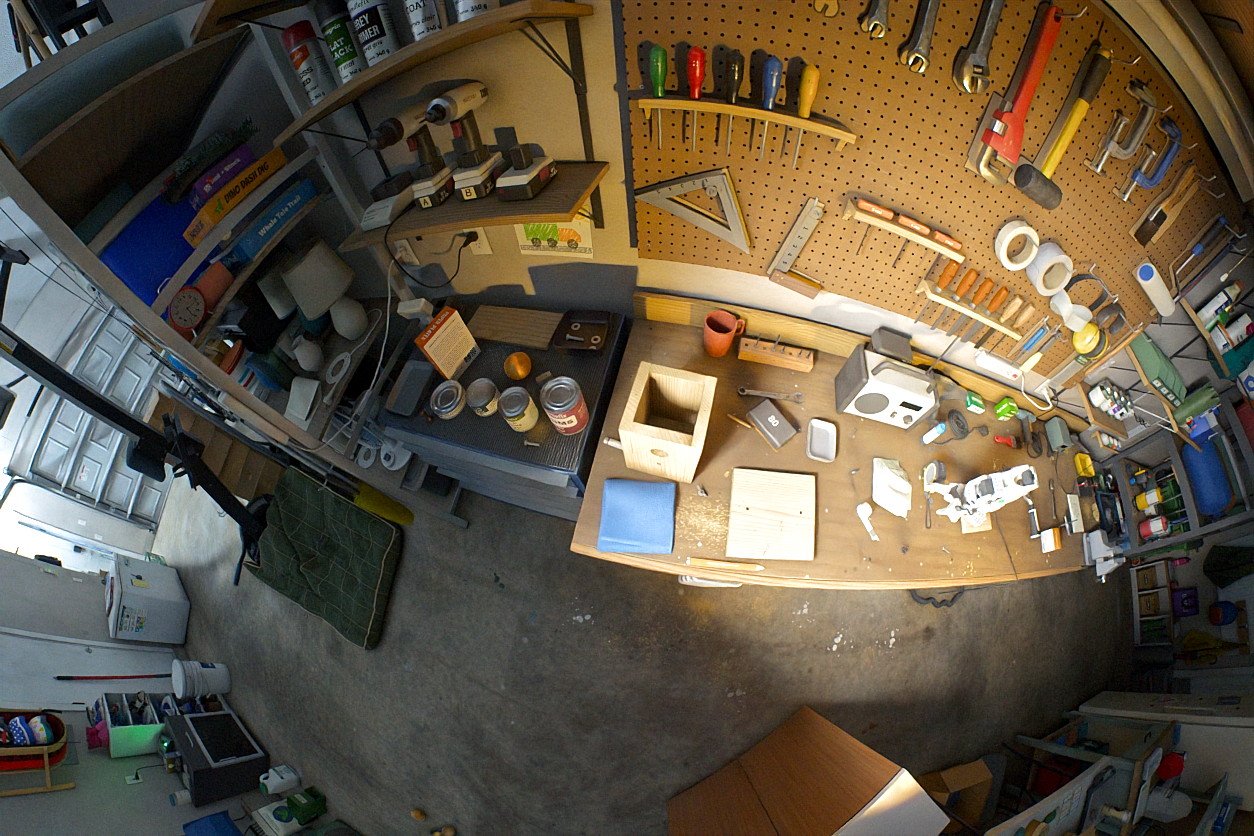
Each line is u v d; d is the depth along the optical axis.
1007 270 0.405
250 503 1.153
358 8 0.142
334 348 0.910
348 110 0.401
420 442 0.808
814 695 1.097
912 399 0.630
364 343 0.897
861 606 1.280
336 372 0.851
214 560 1.303
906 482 0.653
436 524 1.588
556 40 0.338
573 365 0.856
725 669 1.222
